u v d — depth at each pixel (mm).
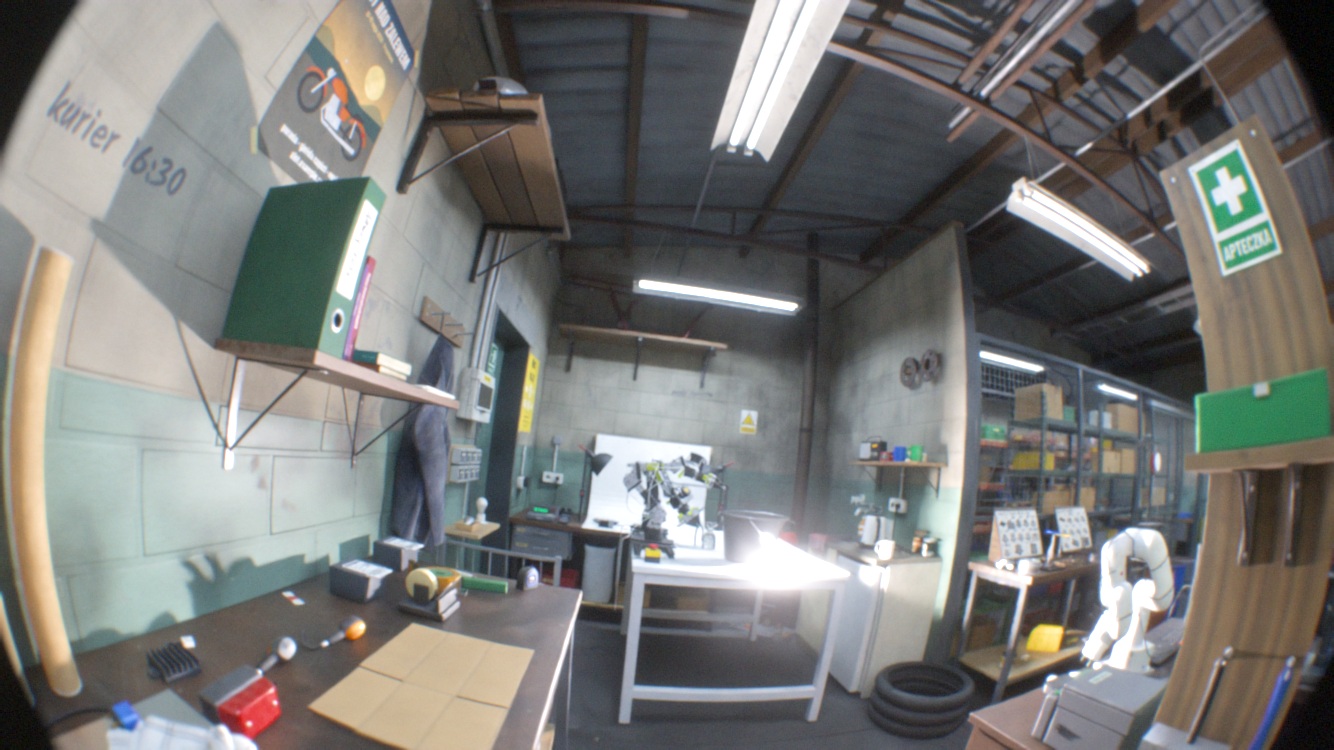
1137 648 660
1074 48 1286
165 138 290
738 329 4369
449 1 1003
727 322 4366
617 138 2696
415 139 1162
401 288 1324
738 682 2407
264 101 495
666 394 4221
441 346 1550
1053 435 4108
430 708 527
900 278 3181
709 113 2512
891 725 1695
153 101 227
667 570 1925
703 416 4228
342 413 1062
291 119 596
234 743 199
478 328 2130
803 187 3396
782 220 3988
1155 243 2431
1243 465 199
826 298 4529
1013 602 2384
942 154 2702
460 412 2003
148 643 275
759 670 2594
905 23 1585
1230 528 259
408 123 1090
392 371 923
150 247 337
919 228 3604
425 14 915
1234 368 286
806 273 4543
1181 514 3011
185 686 265
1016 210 1554
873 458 3046
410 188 1228
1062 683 613
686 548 2452
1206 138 1110
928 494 2567
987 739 681
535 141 1358
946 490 2388
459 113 1184
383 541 1187
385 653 651
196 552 483
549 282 3760
